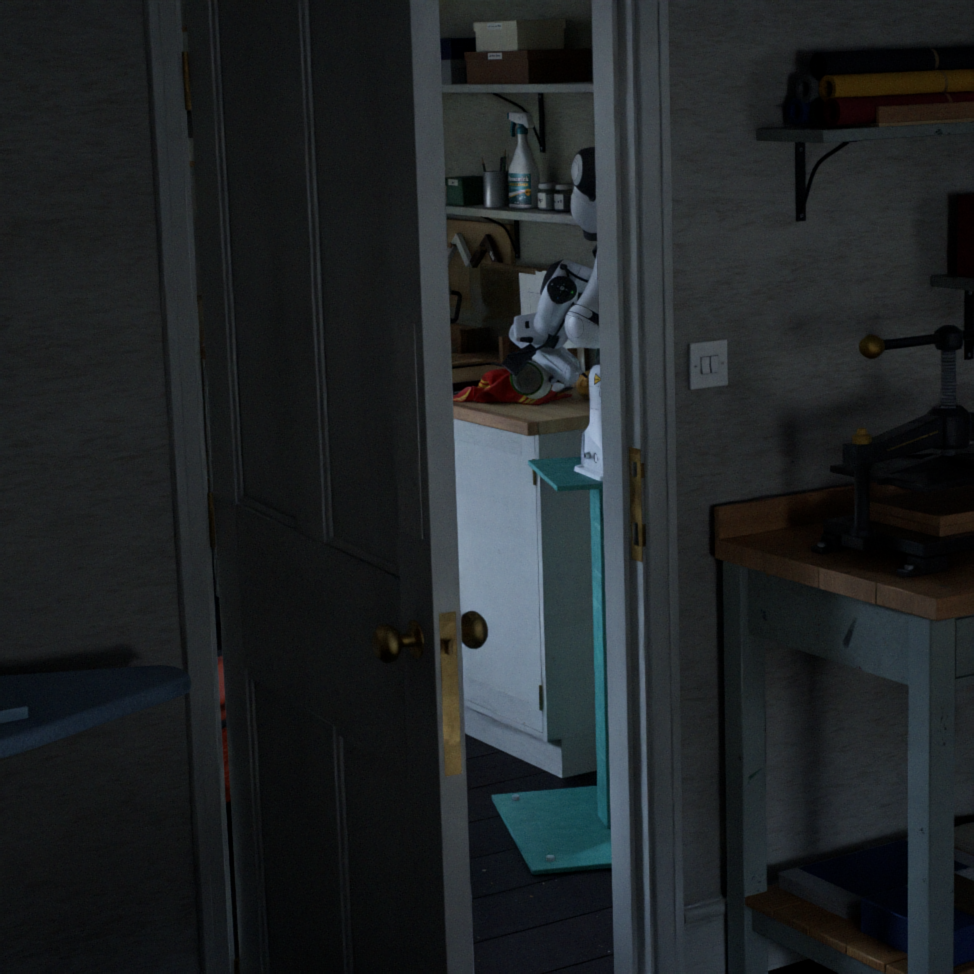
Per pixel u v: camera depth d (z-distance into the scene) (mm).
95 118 3505
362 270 3066
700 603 4257
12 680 3404
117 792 3690
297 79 3167
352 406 3152
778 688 4386
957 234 4383
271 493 3482
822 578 3955
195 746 3725
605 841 5166
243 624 3631
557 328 5312
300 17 3138
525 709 5692
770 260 4225
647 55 3998
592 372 5088
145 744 3703
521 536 5618
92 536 3602
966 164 4441
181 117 3561
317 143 3158
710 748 4320
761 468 4286
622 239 4098
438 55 2835
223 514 3657
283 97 3222
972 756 4684
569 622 5603
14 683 3387
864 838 4560
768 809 4417
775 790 4419
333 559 3249
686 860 4329
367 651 3173
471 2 6743
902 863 4356
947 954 3878
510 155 6665
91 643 3628
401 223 2904
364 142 3011
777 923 4243
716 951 4376
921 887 3851
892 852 4416
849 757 4507
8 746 3119
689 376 4159
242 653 3651
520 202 6446
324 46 3096
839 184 4284
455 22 6835
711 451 4218
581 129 6332
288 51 3185
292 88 3187
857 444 3919
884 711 4538
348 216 3088
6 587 3540
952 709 3800
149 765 3712
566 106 6381
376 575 3112
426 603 2969
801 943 4187
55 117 3471
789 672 4394
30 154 3459
